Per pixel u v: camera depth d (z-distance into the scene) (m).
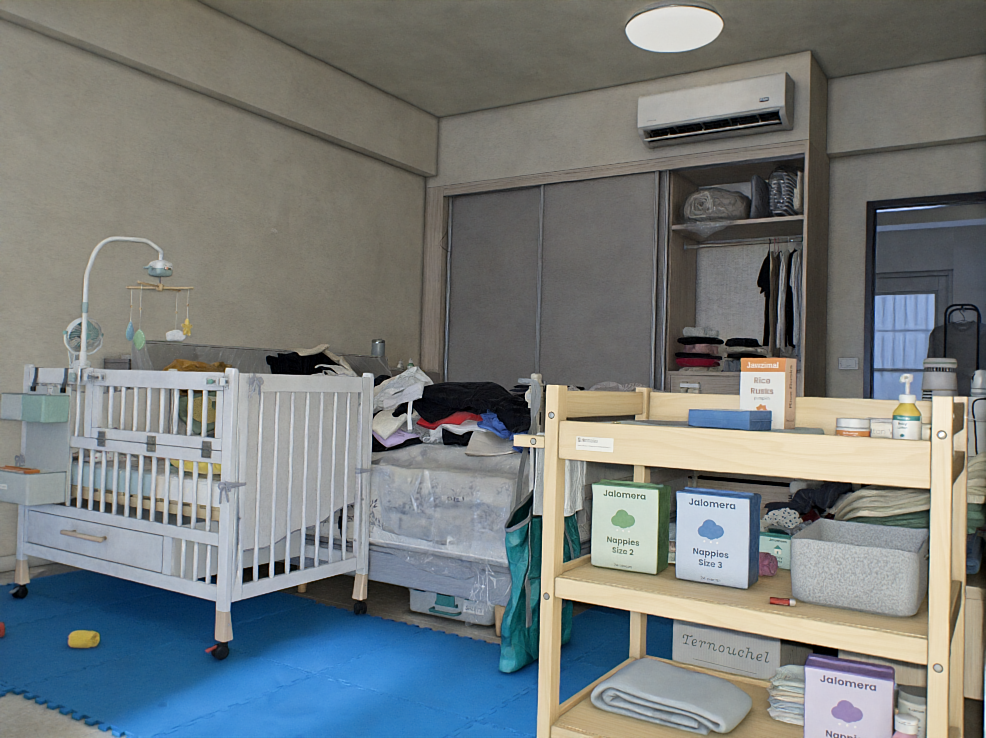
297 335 5.354
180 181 4.594
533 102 5.991
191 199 4.656
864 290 5.371
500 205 6.211
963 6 4.353
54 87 3.989
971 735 2.278
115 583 3.614
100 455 3.226
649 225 5.505
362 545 3.238
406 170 6.285
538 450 2.004
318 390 3.024
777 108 4.845
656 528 1.898
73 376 3.118
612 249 5.642
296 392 2.968
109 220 4.238
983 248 7.618
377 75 5.579
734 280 5.803
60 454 3.192
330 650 2.805
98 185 4.185
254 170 5.037
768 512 4.168
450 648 2.863
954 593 1.760
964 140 5.044
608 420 3.523
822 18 4.539
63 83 4.026
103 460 3.065
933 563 1.457
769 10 4.462
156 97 4.460
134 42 4.224
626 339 5.565
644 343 5.495
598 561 1.963
